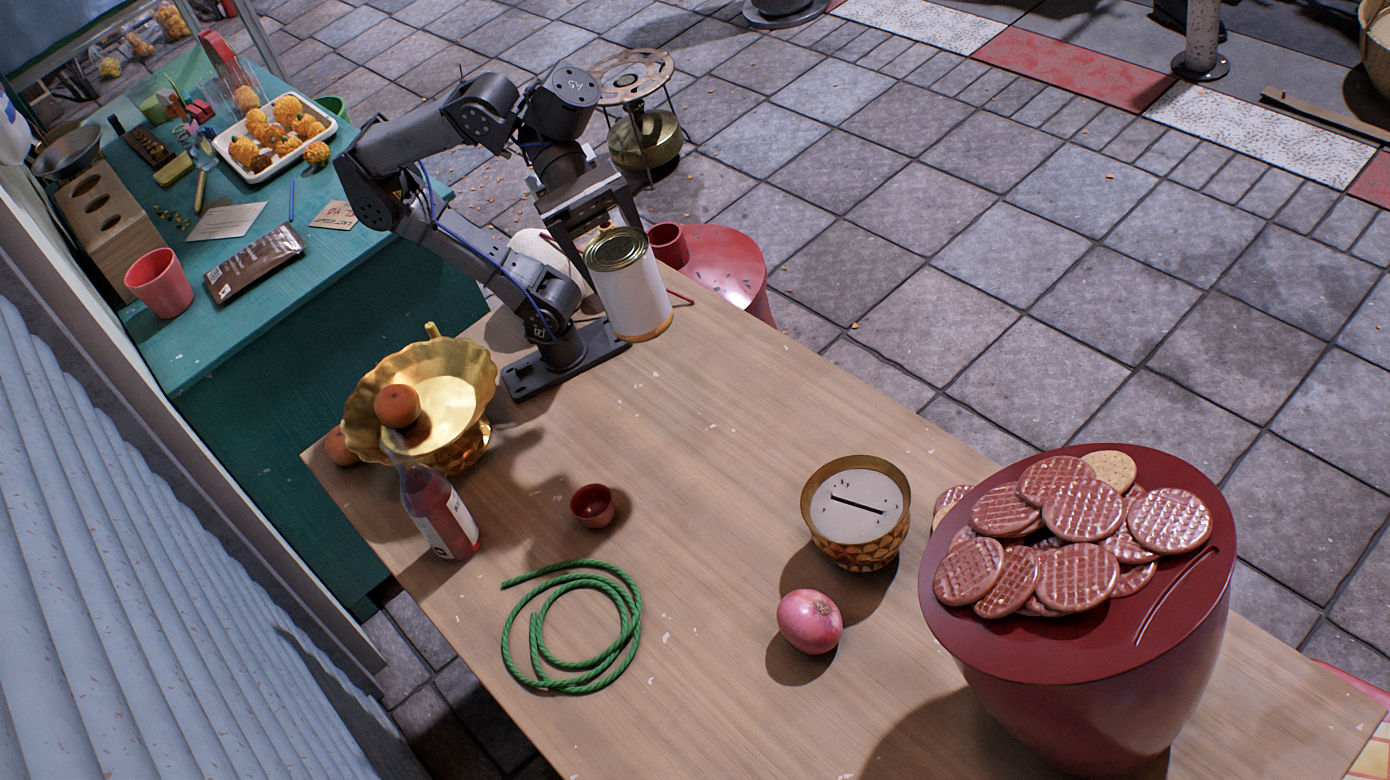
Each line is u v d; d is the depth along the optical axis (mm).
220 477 1713
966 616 841
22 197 1647
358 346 1929
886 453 1267
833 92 3171
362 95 4024
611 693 1143
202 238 2027
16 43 2910
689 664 1143
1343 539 1776
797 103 3178
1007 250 2516
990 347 2324
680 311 1536
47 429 1007
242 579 1611
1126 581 786
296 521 2014
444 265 1970
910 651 1084
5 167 1715
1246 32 2877
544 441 1430
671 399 1421
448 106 1187
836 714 1058
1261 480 1909
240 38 4874
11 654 519
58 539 759
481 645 1230
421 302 1975
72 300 1423
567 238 1170
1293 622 1703
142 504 1279
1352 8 2837
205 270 1943
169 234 2086
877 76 3174
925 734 1018
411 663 2150
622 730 1109
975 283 2469
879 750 1020
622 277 1136
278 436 1903
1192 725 944
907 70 3157
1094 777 914
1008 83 2985
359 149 1293
